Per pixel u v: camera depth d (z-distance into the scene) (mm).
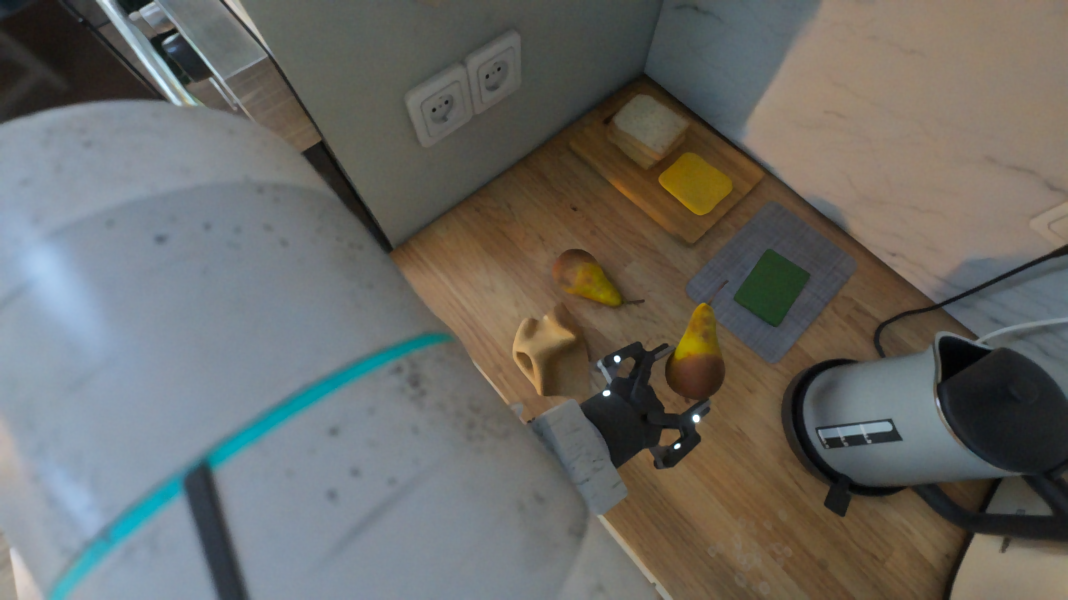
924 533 555
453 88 514
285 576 68
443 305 657
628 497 566
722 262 684
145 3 814
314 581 68
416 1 416
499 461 93
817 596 530
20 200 79
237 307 82
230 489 70
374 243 124
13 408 72
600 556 96
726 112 735
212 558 67
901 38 494
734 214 717
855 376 514
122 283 77
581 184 735
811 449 565
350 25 391
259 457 72
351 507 73
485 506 84
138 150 90
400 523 75
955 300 612
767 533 553
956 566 532
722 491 570
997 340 625
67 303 75
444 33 464
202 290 81
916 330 650
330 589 68
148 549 68
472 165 672
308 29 369
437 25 451
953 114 501
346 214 121
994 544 512
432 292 664
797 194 732
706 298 663
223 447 72
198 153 96
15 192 80
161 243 82
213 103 1938
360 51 415
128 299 77
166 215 85
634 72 803
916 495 570
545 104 685
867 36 517
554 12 551
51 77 1050
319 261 97
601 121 760
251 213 94
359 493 75
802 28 565
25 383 72
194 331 77
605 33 656
